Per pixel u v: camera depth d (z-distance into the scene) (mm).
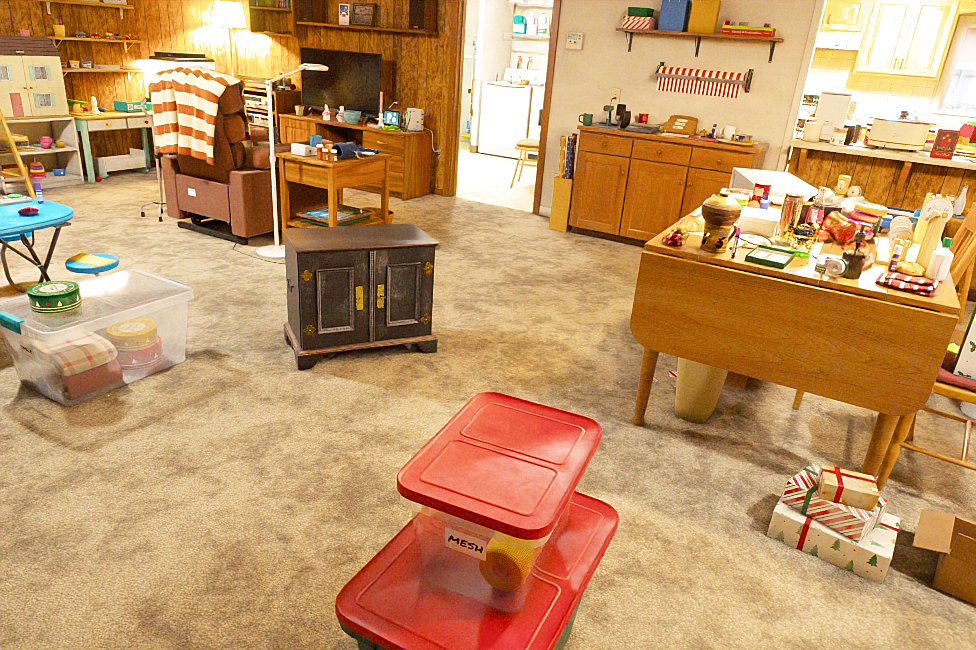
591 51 5331
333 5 6394
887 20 6807
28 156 5667
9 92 5145
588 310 3868
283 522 2021
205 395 2673
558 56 5475
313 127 6347
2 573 1760
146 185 5920
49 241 4301
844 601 1890
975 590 1905
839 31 7051
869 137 4644
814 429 2780
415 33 6051
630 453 2510
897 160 4551
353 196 6119
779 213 2734
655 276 2395
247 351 3062
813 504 2062
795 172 4882
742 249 2427
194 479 2179
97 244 4312
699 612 1814
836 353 2172
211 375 2828
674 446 2579
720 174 4693
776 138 4864
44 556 1825
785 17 4611
